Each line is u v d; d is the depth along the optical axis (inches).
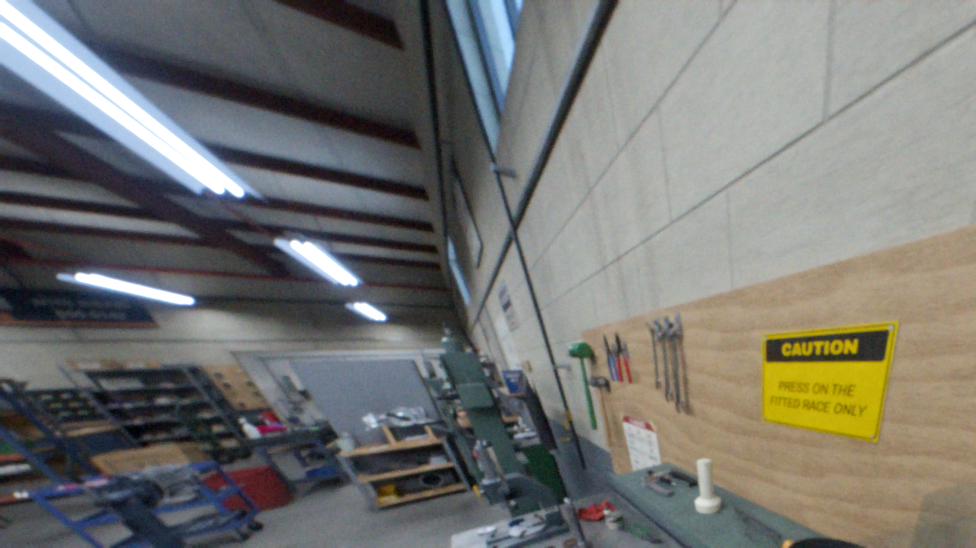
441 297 322.18
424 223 211.03
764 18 16.19
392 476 141.63
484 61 56.94
